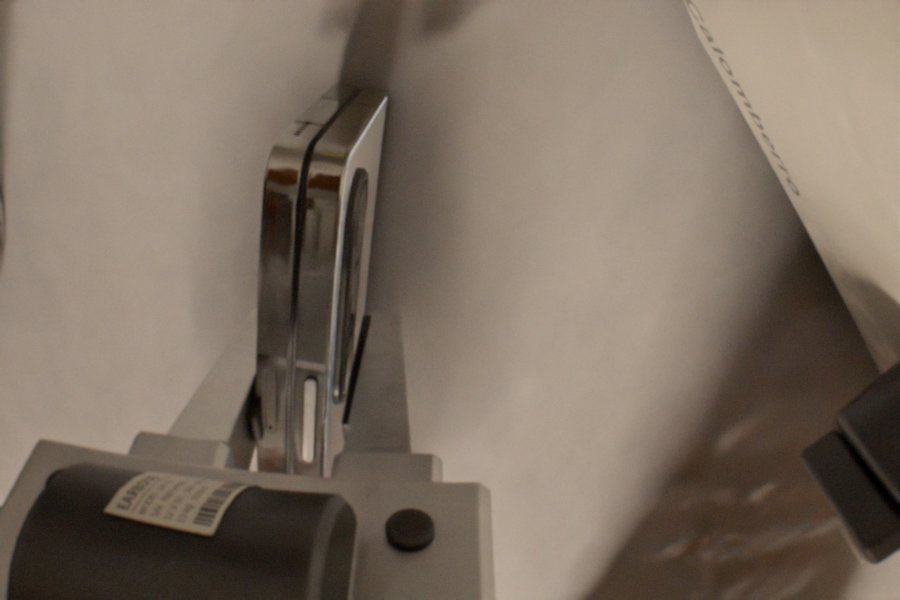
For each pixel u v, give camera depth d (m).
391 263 0.187
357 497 0.083
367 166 0.150
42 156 0.173
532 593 0.212
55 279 0.179
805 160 0.141
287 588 0.055
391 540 0.075
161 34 0.171
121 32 0.170
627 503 0.208
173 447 0.100
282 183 0.114
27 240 0.177
